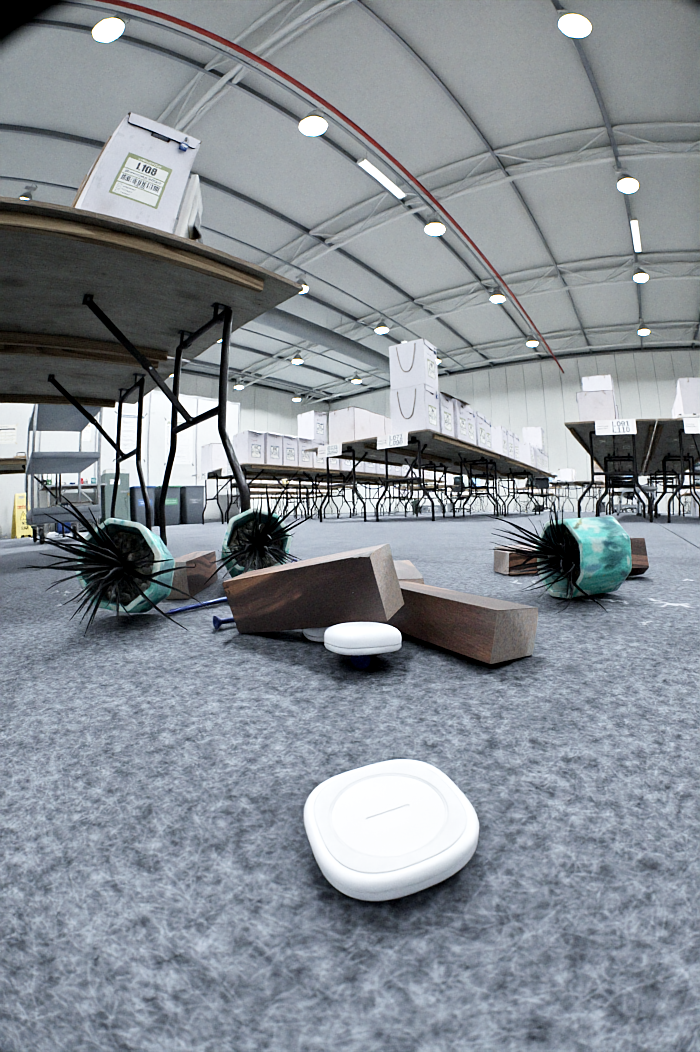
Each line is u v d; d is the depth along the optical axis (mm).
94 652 227
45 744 112
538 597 384
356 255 10906
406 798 89
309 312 14977
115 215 507
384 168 6728
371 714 169
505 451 4784
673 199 5688
